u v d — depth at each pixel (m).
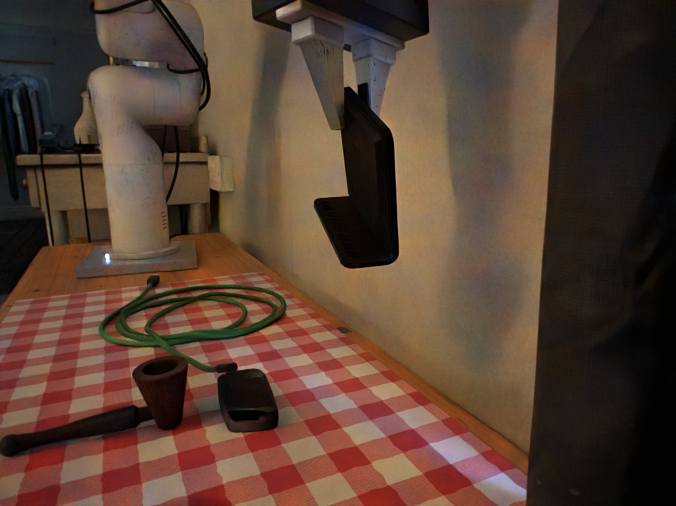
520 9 0.345
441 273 0.461
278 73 0.822
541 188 0.344
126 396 0.393
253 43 0.935
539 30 0.332
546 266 0.172
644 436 0.171
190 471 0.300
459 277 0.437
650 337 0.162
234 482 0.290
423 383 0.412
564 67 0.157
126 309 0.585
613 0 0.144
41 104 5.435
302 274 0.812
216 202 1.421
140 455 0.317
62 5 5.352
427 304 0.487
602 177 0.153
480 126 0.393
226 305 0.620
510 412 0.395
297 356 0.465
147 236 0.824
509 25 0.356
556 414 0.173
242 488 0.285
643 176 0.150
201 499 0.276
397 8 0.301
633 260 0.155
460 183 0.423
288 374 0.429
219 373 0.432
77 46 5.480
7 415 0.367
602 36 0.147
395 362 0.452
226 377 0.394
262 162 0.958
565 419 0.171
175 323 0.557
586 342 0.163
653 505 0.192
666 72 0.145
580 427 0.168
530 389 0.372
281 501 0.274
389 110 0.516
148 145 0.805
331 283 0.704
